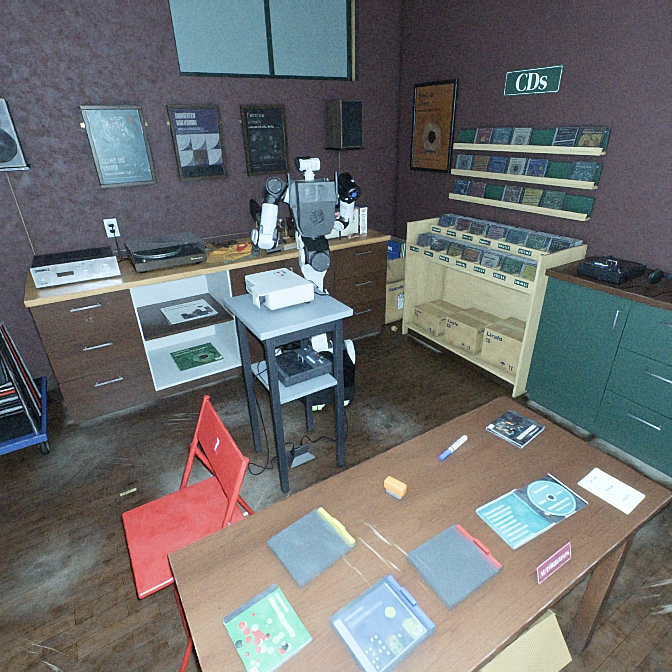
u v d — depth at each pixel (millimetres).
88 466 2356
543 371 2608
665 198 2221
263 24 3017
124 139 2727
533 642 1355
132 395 2759
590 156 2478
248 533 1067
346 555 1007
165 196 2987
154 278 2541
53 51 2408
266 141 3198
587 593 1380
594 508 1112
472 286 3480
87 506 2107
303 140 3357
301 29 3160
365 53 3359
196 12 2787
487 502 1137
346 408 2781
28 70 2383
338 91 3358
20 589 1734
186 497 1556
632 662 1454
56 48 2410
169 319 2914
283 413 2748
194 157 2980
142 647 1530
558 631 1396
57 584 1749
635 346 2115
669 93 2097
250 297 2052
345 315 1887
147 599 1685
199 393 2975
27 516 2061
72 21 2403
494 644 829
